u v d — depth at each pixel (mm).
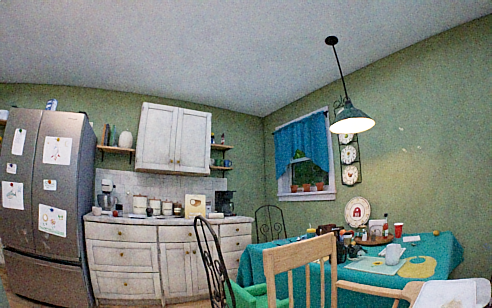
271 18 1289
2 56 780
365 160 1735
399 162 1411
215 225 1947
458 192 866
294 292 990
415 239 937
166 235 1684
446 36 856
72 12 863
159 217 1920
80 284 1011
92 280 1207
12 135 872
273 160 2996
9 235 708
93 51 1396
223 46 1628
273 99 2676
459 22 654
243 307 768
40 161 1035
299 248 621
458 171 888
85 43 1256
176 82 2188
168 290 1558
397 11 929
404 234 1137
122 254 1409
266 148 3172
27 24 689
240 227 2082
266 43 1587
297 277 998
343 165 1962
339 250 917
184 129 2275
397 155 1434
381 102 1594
